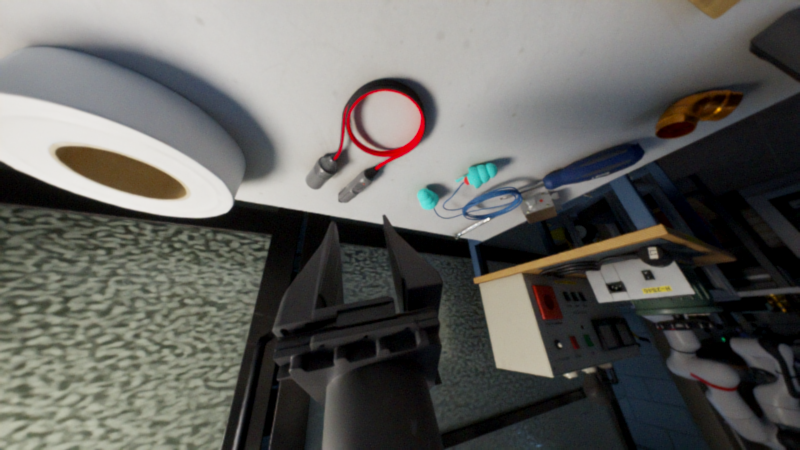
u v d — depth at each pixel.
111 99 0.146
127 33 0.141
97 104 0.140
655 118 0.223
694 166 1.432
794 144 1.283
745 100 0.208
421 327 0.101
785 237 1.514
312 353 0.096
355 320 0.099
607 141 0.249
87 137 0.152
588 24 0.148
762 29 0.156
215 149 0.197
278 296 0.493
